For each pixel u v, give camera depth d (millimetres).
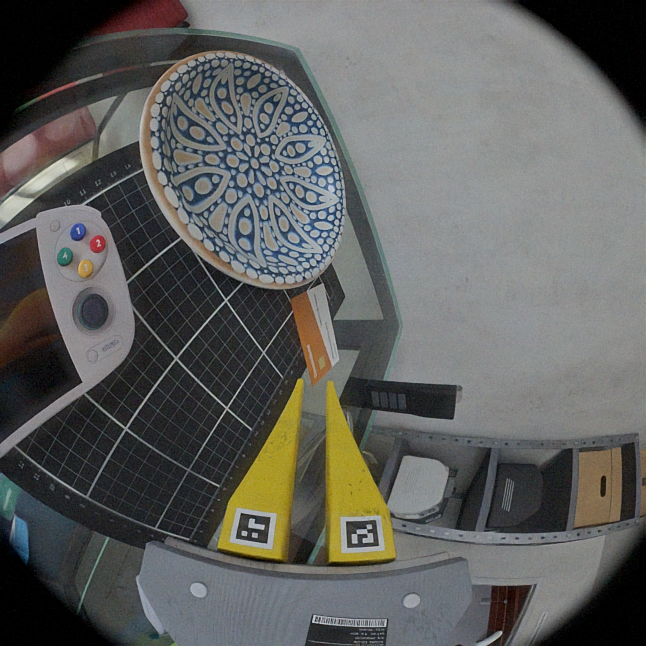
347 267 505
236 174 147
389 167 328
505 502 563
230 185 144
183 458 124
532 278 338
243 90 130
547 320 370
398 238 413
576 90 86
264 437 185
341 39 184
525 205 266
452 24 110
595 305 285
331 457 108
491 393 585
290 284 164
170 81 68
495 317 431
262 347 185
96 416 83
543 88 121
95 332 76
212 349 148
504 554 921
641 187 100
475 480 1085
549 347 405
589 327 318
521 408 572
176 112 91
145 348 110
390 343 471
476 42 119
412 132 272
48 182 395
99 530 65
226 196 143
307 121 184
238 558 63
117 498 82
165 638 425
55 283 58
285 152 187
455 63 162
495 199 287
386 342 451
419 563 63
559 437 580
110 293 82
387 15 131
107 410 89
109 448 86
